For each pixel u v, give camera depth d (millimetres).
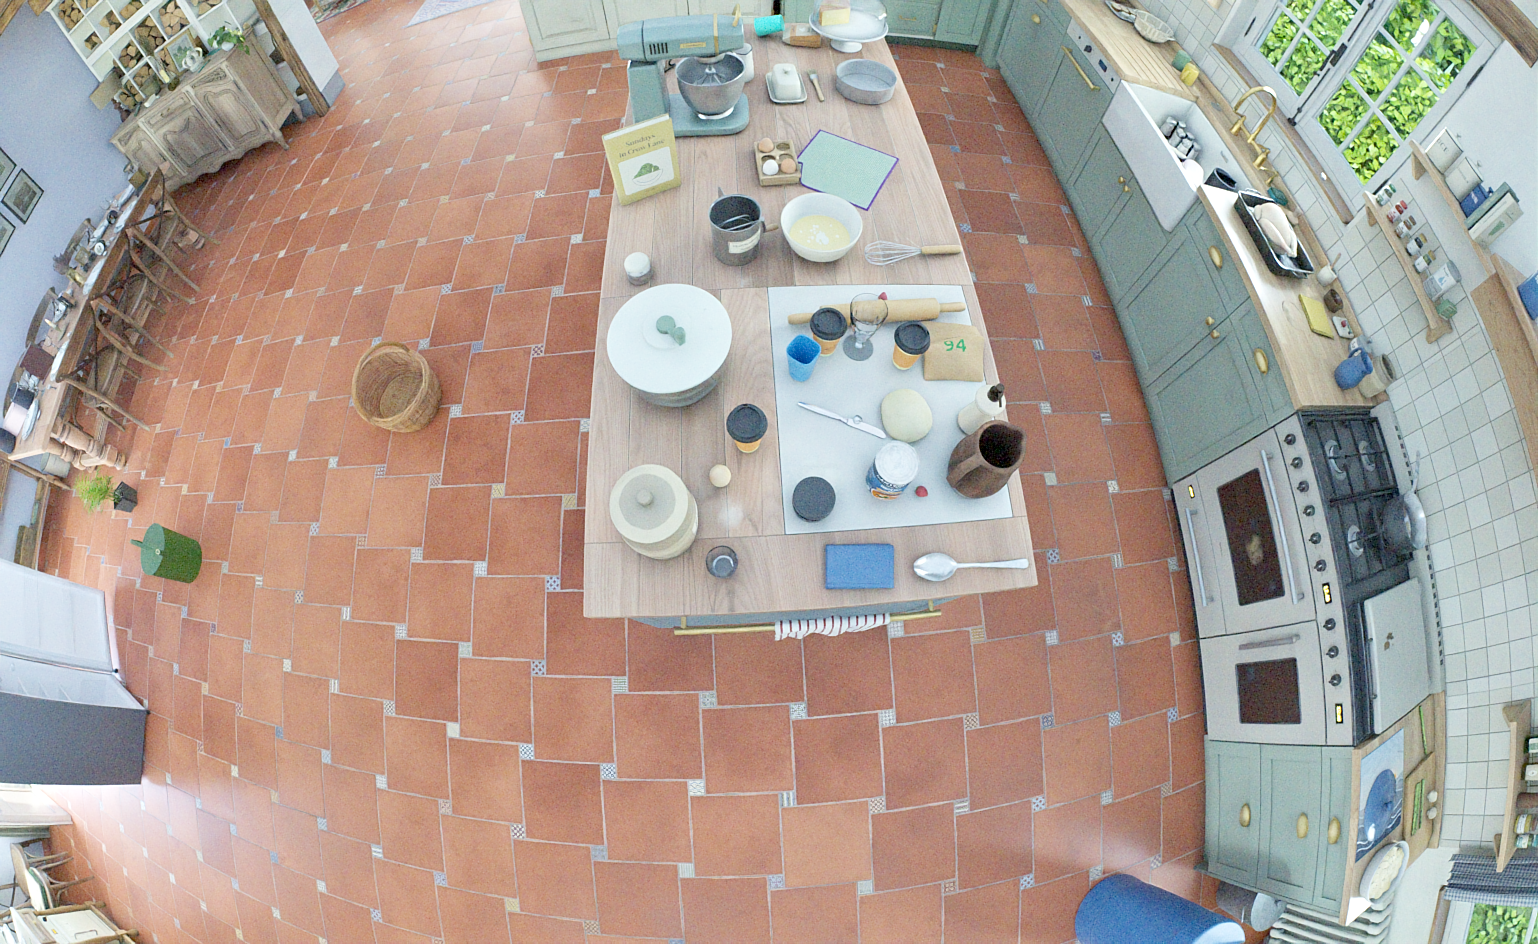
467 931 1504
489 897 1567
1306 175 1436
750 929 1563
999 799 1712
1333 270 1381
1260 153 1602
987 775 1746
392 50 3479
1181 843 1575
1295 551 1302
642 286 1335
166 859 1372
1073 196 2529
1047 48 2411
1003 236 2564
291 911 1422
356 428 2218
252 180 2986
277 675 1816
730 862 1657
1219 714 1596
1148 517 2066
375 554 2020
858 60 1608
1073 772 1729
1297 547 1294
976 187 2683
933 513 1140
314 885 1493
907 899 1593
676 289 1139
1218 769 1542
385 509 2087
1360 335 1272
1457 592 863
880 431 1200
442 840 1638
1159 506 2082
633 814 1713
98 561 1928
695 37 1245
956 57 3166
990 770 1752
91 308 1629
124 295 2091
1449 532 927
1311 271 1389
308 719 1762
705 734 1818
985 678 1870
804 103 1592
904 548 1116
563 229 2575
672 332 1058
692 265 1358
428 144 2900
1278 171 1592
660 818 1711
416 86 3189
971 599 1972
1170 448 2012
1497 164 497
